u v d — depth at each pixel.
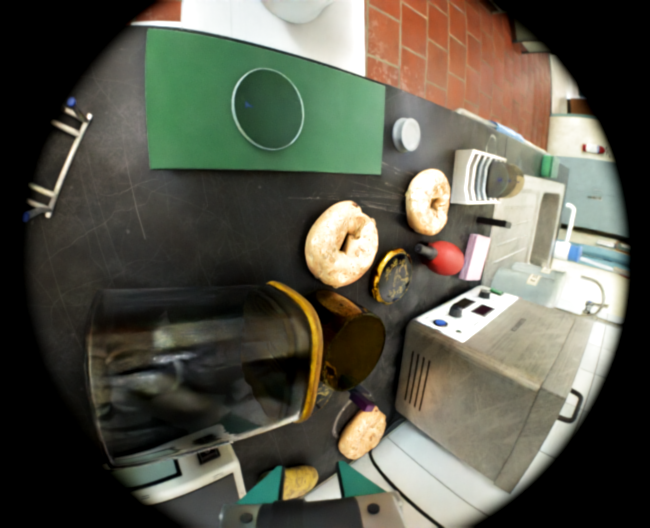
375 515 0.108
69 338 0.168
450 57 1.683
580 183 2.921
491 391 0.314
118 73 0.151
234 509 0.114
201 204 0.208
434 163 0.382
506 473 0.301
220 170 0.210
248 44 0.197
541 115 3.116
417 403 0.416
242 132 0.209
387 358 0.428
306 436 0.354
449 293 0.509
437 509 0.358
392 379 0.455
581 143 3.110
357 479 0.154
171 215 0.196
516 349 0.334
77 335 0.172
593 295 1.170
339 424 0.393
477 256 0.513
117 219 0.174
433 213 0.365
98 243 0.170
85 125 0.146
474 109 2.006
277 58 0.210
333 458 0.409
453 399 0.361
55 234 0.152
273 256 0.258
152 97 0.166
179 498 0.182
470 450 0.344
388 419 0.487
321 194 0.275
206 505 0.200
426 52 1.531
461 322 0.403
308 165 0.253
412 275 0.414
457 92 1.815
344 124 0.267
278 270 0.265
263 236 0.247
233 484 0.213
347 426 0.391
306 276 0.288
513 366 0.301
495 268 0.653
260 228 0.243
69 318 0.166
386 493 0.135
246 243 0.238
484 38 1.911
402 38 1.386
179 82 0.173
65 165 0.144
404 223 0.371
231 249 0.231
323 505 0.101
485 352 0.331
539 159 0.702
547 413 0.260
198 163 0.196
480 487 0.385
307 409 0.186
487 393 0.318
